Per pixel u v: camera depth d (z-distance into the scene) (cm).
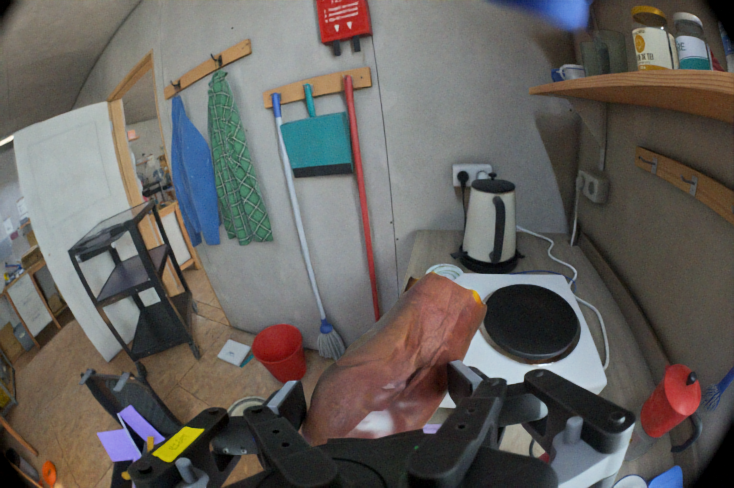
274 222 118.3
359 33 67.9
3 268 92.1
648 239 31.6
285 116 93.5
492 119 72.2
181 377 132.3
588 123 47.7
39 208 81.7
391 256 106.8
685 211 19.2
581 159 63.8
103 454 59.2
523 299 41.2
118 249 155.9
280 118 88.7
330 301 129.6
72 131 100.7
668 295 23.1
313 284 118.5
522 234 78.4
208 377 134.7
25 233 135.6
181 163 109.1
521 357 31.4
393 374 11.3
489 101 69.9
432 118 78.6
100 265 138.2
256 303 152.5
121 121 147.2
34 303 123.9
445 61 68.5
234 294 157.0
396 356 12.2
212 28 82.0
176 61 94.4
